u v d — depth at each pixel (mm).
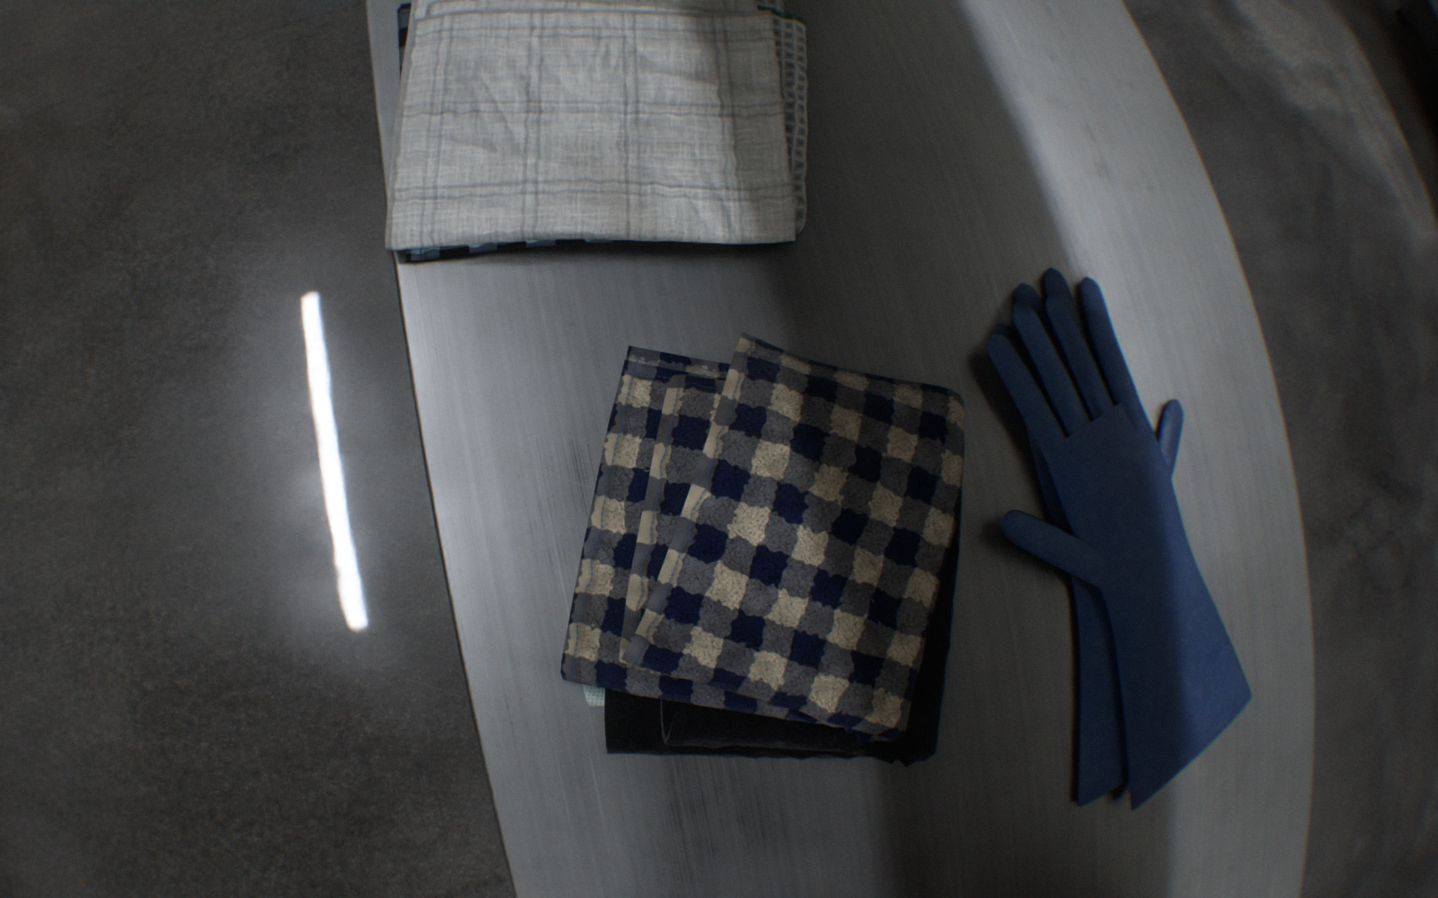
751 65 451
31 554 667
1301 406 708
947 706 415
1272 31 814
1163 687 401
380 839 635
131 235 718
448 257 451
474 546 427
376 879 629
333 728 650
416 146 442
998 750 411
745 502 395
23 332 702
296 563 671
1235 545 430
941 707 415
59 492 677
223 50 753
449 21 457
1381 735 636
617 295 449
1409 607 666
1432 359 731
